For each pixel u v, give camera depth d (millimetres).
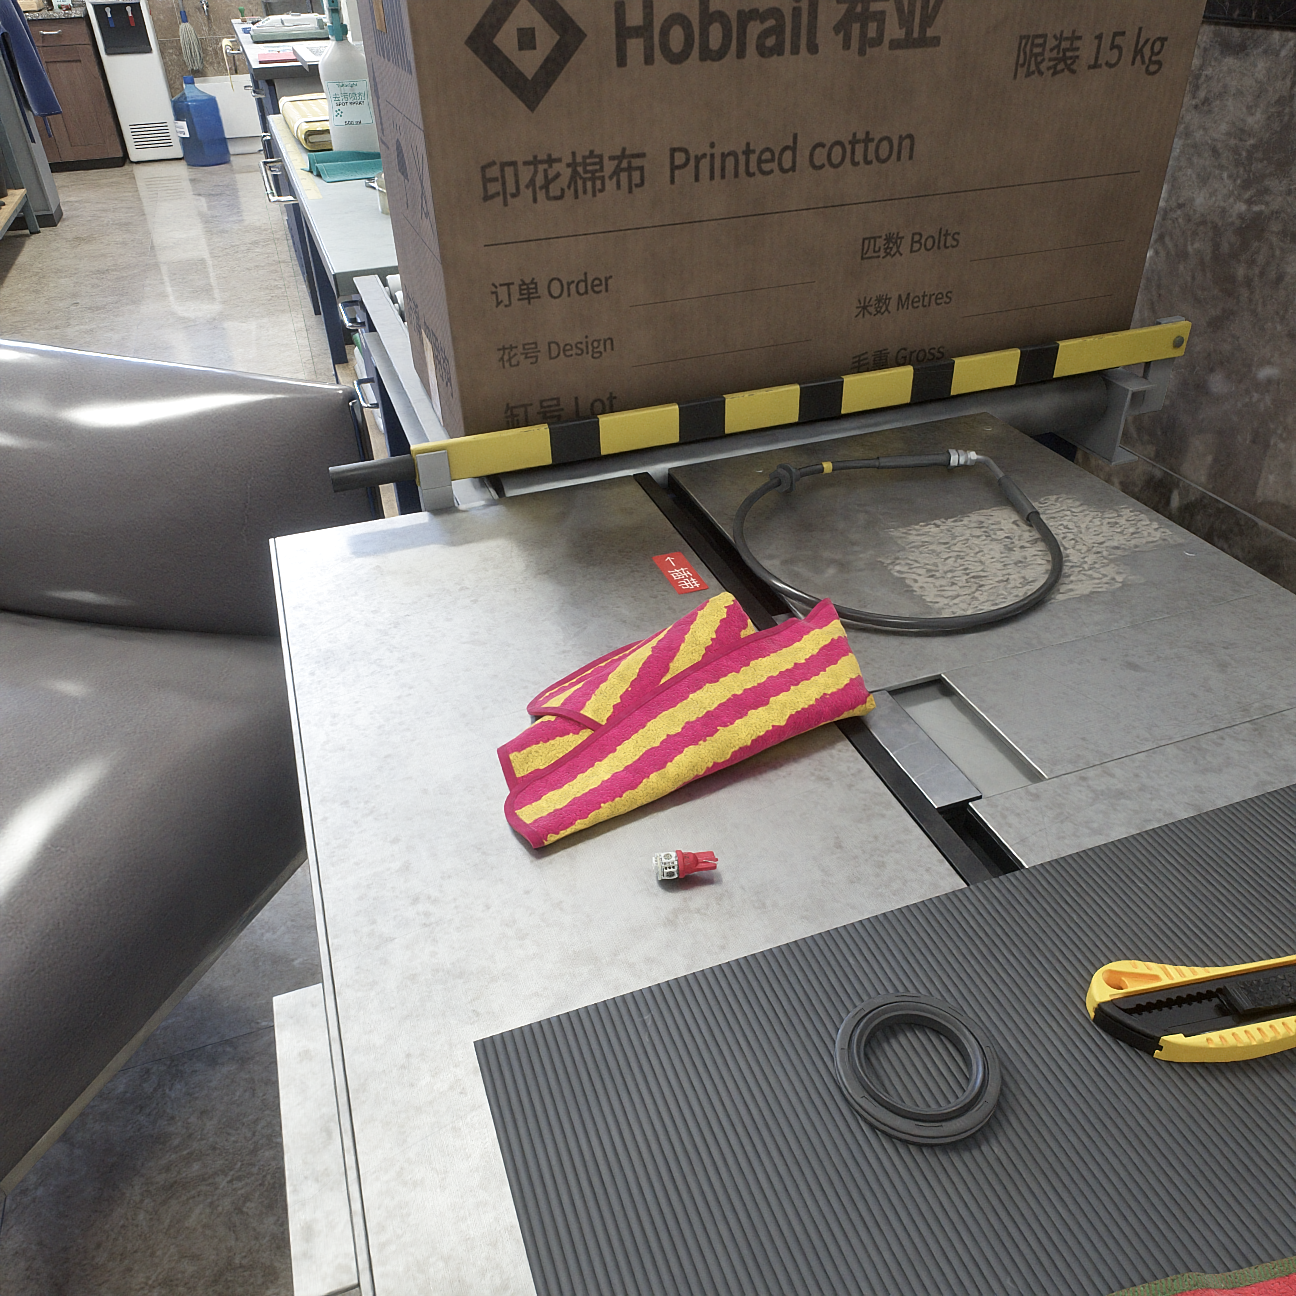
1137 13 767
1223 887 434
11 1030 795
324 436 1037
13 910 835
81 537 1085
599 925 432
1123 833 467
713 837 472
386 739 536
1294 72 865
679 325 776
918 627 598
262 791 1021
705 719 511
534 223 703
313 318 3654
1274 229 912
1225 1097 358
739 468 791
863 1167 341
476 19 629
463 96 649
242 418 1043
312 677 583
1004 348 885
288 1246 1061
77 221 5053
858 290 810
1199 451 1040
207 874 961
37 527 1092
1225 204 953
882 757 514
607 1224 328
